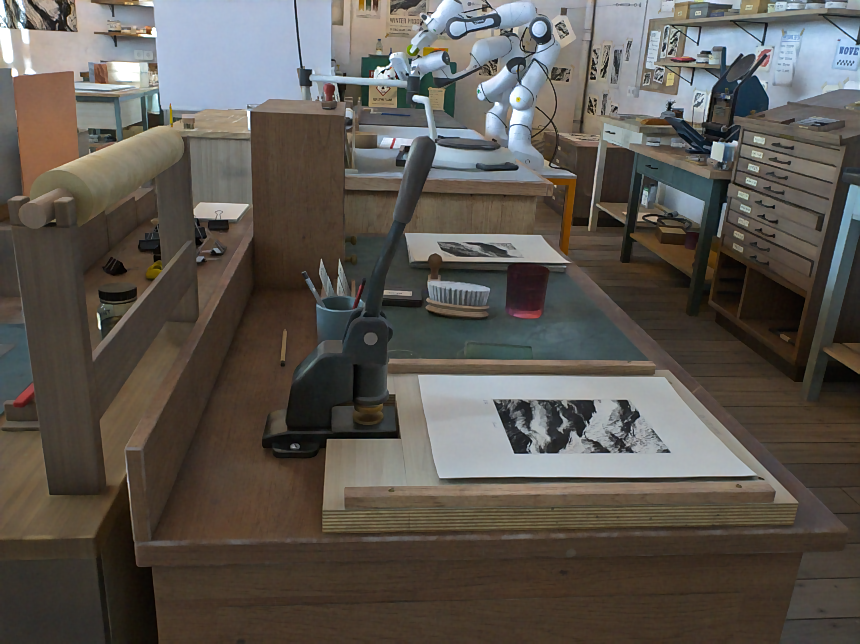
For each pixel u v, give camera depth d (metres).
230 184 2.977
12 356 1.141
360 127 3.335
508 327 1.416
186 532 0.779
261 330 1.337
